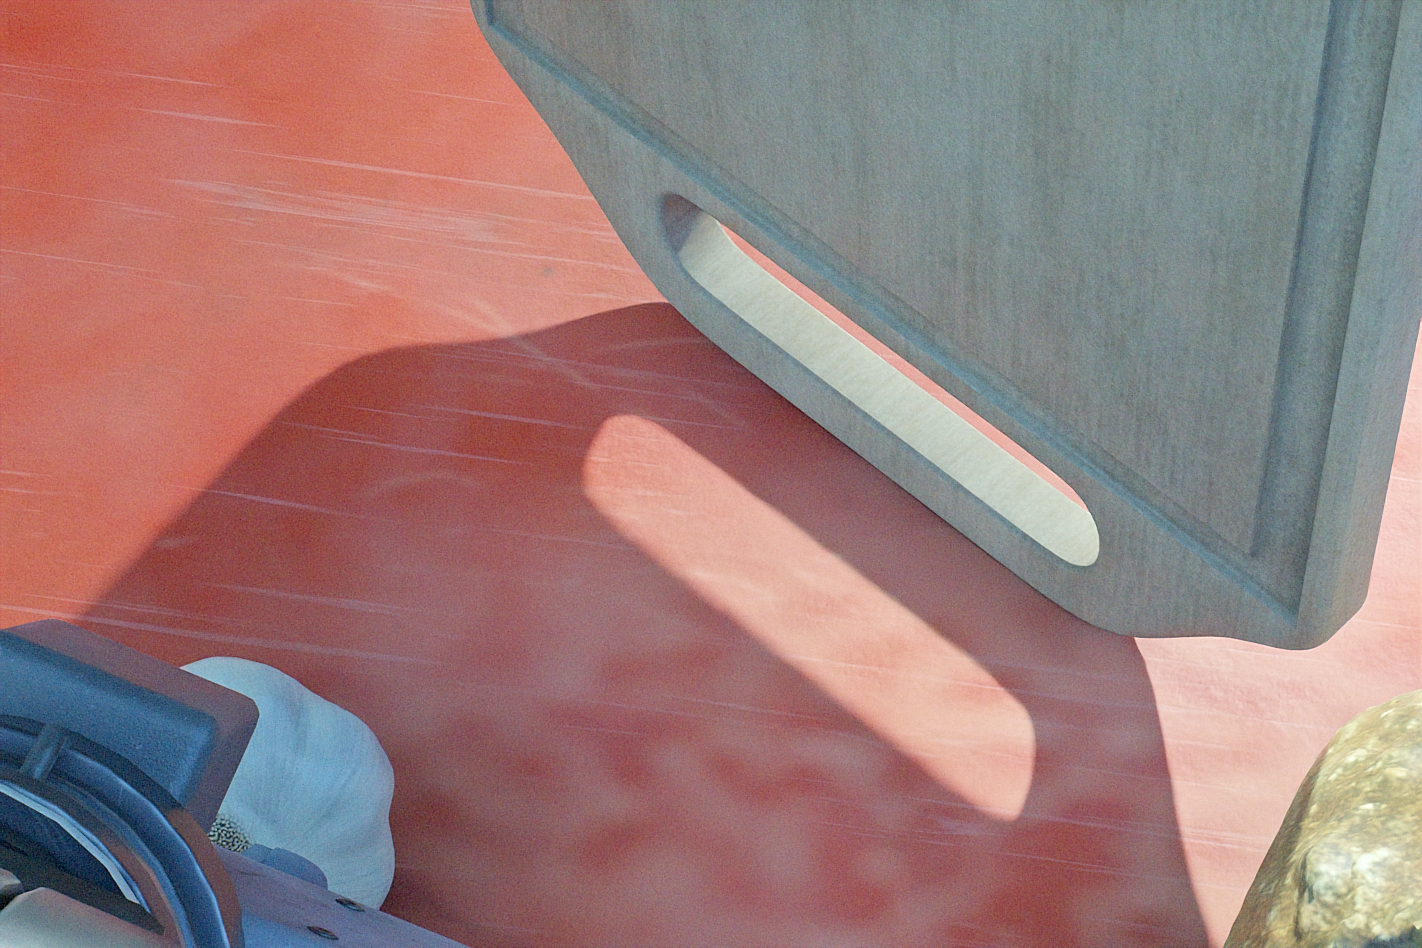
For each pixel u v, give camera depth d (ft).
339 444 2.151
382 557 2.100
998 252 1.885
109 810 1.296
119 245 2.236
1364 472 1.789
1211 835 2.027
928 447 2.117
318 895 1.455
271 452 2.142
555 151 2.319
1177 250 1.758
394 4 2.392
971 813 2.022
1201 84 1.650
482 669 2.055
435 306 2.227
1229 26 1.604
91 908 1.065
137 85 2.324
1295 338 1.745
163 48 2.348
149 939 1.055
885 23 1.816
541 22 2.093
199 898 1.313
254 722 1.446
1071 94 1.734
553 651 2.068
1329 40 1.563
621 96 2.095
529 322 2.225
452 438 2.161
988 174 1.840
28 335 2.183
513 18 2.130
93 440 2.136
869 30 1.831
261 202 2.269
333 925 1.404
